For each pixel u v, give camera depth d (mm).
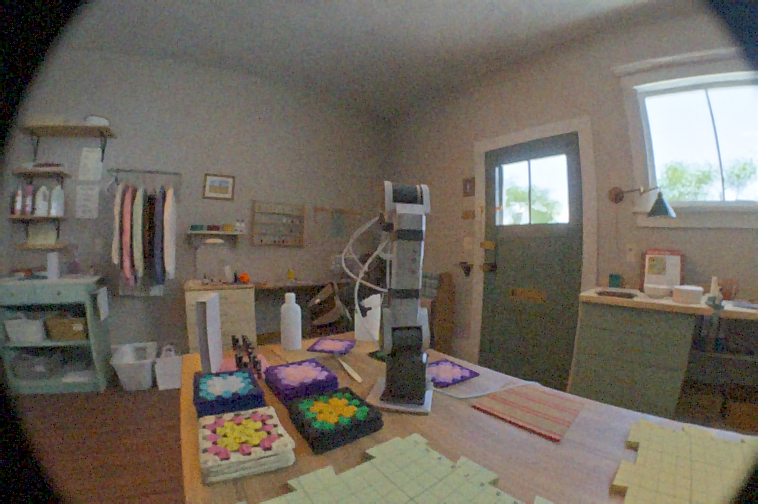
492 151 2329
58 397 1067
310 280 2844
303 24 1712
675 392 893
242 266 2486
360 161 3273
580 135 1716
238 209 2426
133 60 1560
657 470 242
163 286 2014
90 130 1355
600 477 274
